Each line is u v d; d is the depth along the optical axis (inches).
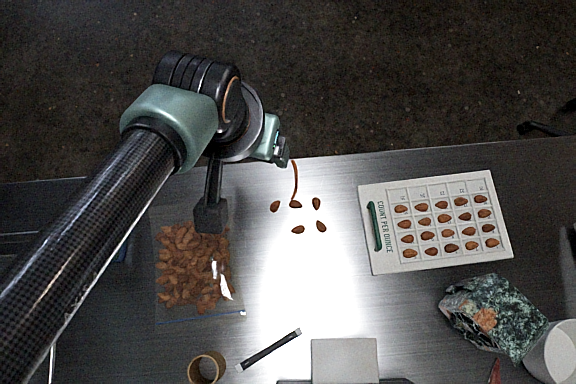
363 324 24.06
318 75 70.45
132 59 72.64
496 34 72.04
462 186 26.15
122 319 24.55
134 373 23.58
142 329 24.34
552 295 24.20
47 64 72.92
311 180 26.93
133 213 7.36
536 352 21.33
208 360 23.70
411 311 24.20
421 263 24.74
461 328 22.75
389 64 70.72
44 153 67.47
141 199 7.56
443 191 26.09
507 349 18.40
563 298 24.13
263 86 70.10
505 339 18.53
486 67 70.01
